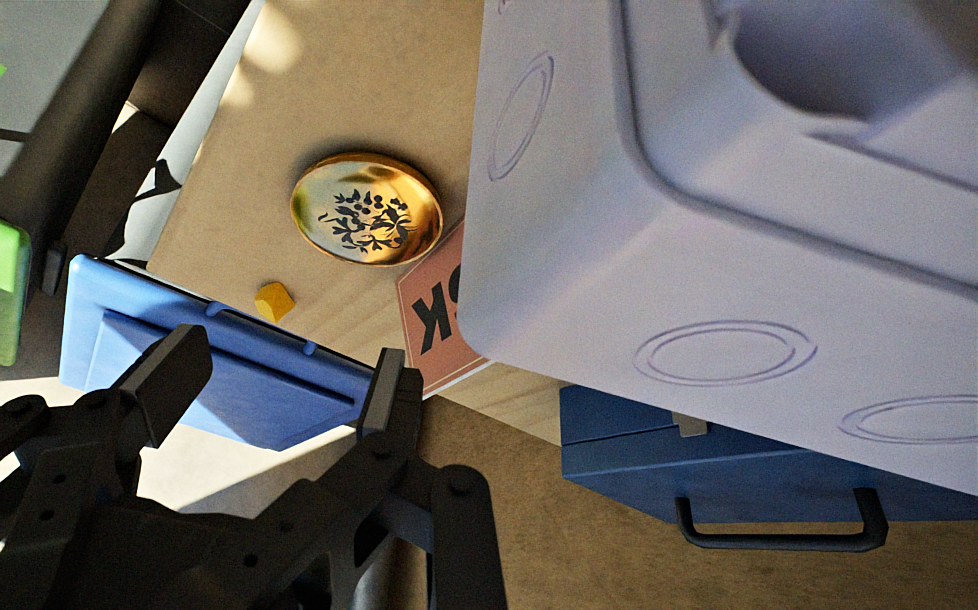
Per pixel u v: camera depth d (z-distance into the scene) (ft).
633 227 0.219
